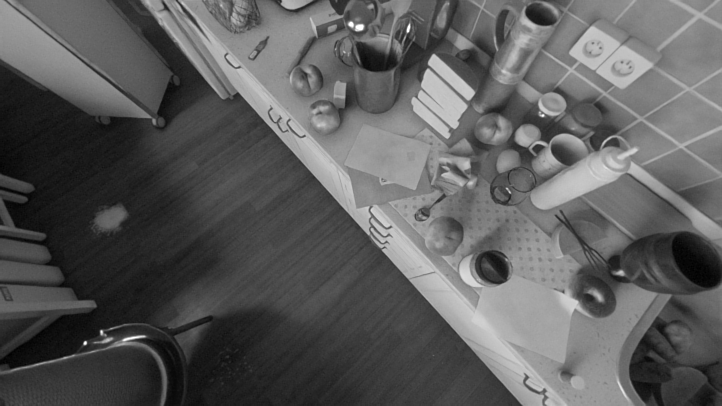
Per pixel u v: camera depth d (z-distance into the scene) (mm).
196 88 1889
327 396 1295
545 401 713
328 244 1532
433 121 745
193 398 1294
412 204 704
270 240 1541
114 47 1422
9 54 1262
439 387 1306
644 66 545
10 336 1268
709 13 464
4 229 1368
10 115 1819
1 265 1240
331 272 1482
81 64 1297
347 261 1501
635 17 536
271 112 1188
